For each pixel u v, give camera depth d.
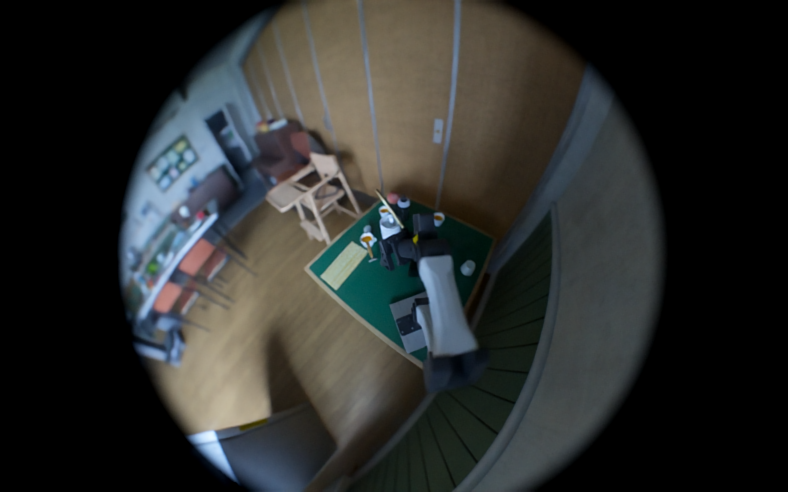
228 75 1.117
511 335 0.529
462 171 0.961
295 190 1.049
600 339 0.145
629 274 0.123
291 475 0.257
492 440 0.217
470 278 0.683
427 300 0.486
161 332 0.922
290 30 0.467
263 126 1.501
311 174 1.616
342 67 0.733
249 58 0.795
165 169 1.072
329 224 1.908
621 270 0.148
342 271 0.728
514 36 0.207
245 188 2.963
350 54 0.624
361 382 0.992
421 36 0.401
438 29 0.336
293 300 1.376
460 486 0.130
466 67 0.455
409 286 0.682
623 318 0.108
